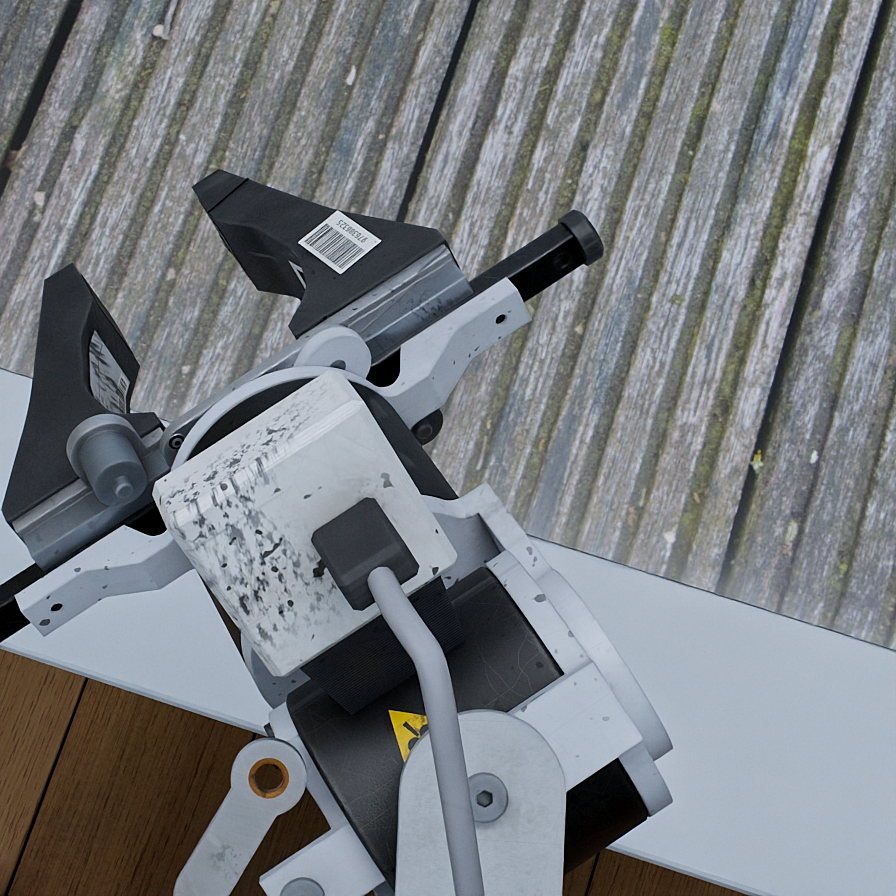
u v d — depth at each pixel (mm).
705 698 641
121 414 419
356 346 393
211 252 682
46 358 444
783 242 682
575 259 418
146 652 646
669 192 687
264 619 285
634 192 687
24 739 1362
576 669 306
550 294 677
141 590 403
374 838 306
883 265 679
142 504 407
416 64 701
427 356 404
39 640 648
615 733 304
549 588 329
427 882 299
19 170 691
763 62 701
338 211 438
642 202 686
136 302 677
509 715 300
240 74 701
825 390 667
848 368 669
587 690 304
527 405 666
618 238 682
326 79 700
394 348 411
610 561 654
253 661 355
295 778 308
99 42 704
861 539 652
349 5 708
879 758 635
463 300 413
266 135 694
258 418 286
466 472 660
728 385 667
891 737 637
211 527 275
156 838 1343
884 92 697
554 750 303
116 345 461
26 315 676
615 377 668
